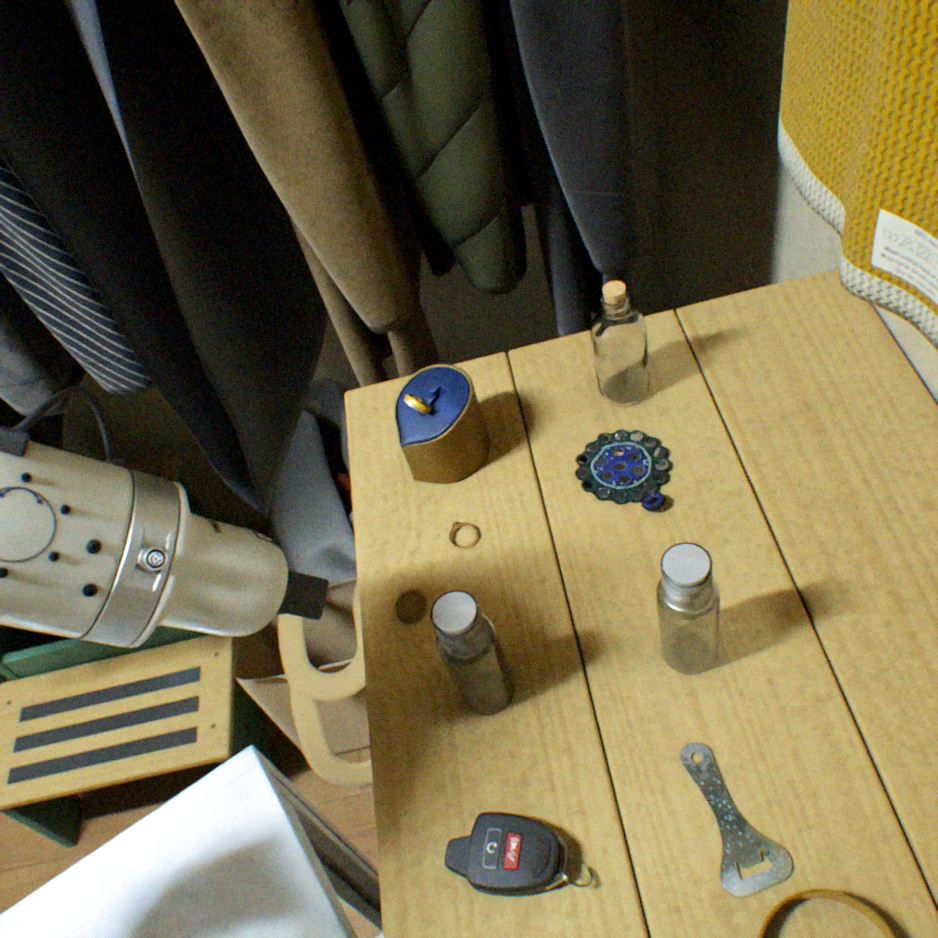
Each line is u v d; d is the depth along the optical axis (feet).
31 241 2.298
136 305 2.649
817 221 2.535
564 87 2.160
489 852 1.602
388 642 1.968
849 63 1.438
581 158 2.303
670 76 3.758
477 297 4.883
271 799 2.464
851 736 1.646
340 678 4.139
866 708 1.671
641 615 1.882
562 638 1.887
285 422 3.373
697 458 2.098
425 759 1.787
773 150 2.749
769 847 1.556
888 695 1.677
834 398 2.123
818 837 1.555
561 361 2.382
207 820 2.466
